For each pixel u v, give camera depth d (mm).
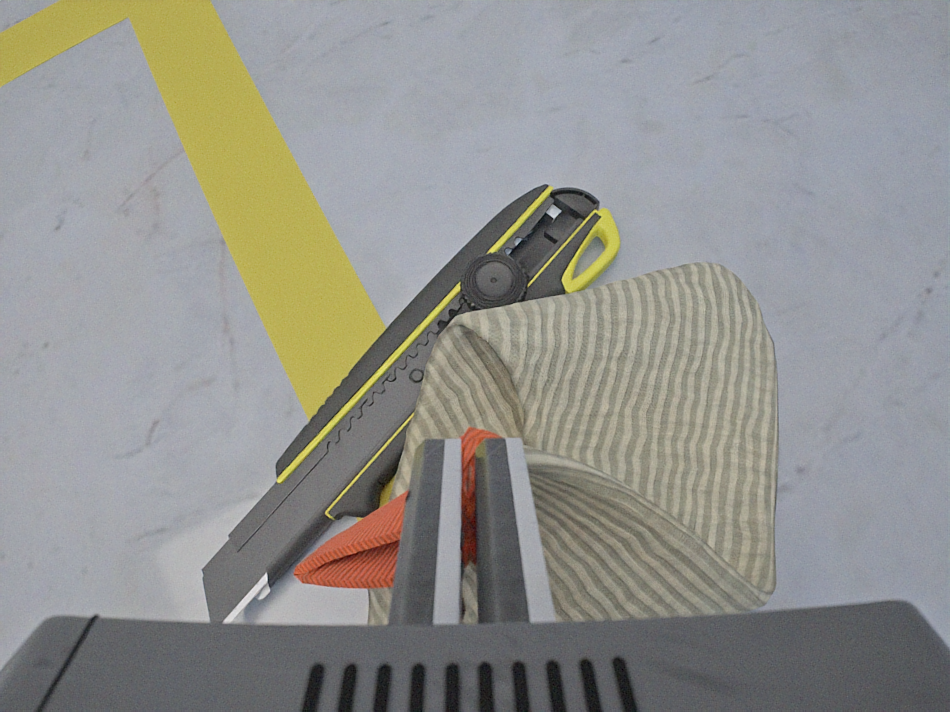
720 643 57
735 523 186
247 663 55
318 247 228
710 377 194
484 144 237
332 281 223
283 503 188
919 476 192
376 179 235
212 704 51
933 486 191
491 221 211
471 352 188
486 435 131
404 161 237
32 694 51
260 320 221
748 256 218
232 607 180
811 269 215
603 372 184
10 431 213
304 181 236
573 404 184
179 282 227
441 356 184
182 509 202
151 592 194
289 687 53
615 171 231
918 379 201
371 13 261
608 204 227
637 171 230
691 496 190
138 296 226
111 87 258
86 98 257
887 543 187
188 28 265
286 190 236
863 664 54
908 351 205
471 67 249
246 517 187
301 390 212
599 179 230
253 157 241
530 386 177
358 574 150
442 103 244
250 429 209
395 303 220
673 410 192
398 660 56
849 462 195
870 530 188
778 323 210
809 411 201
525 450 133
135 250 232
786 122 234
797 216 222
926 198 221
